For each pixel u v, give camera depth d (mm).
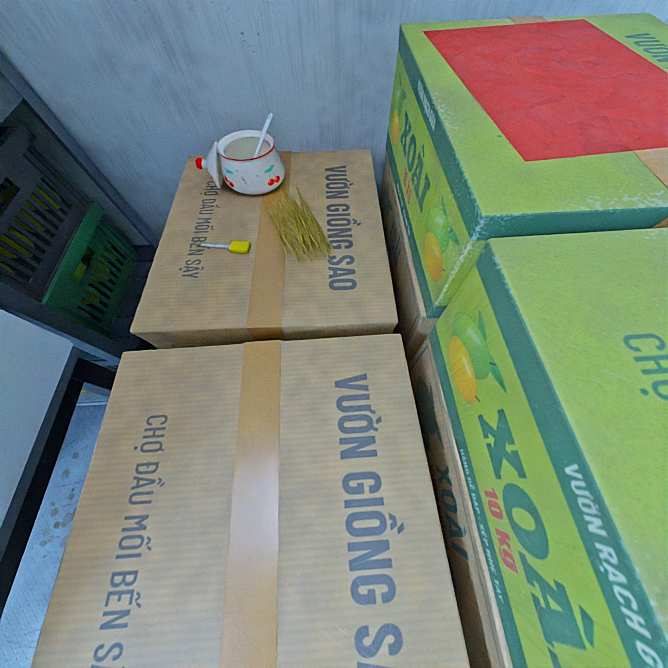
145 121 609
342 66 542
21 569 1016
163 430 353
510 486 227
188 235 509
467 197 269
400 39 453
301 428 352
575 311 198
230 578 285
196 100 580
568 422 165
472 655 330
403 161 477
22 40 488
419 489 320
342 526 305
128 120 606
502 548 248
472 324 271
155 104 582
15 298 489
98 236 743
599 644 156
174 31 487
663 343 185
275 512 311
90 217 706
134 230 879
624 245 225
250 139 535
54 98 564
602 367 178
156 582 285
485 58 381
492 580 275
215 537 302
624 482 149
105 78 540
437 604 274
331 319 424
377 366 388
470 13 486
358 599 277
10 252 563
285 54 522
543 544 194
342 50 521
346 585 282
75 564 293
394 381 378
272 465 333
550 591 191
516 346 207
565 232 270
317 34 500
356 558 292
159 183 741
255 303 439
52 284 603
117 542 301
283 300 441
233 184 525
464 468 318
